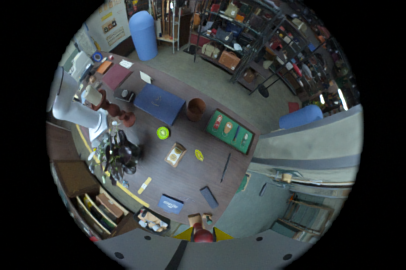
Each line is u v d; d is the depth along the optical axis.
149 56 1.377
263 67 1.254
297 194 1.461
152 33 0.964
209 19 1.435
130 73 0.404
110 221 0.377
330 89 1.016
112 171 0.174
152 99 0.370
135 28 0.661
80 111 0.158
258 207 1.296
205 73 1.613
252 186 1.363
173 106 0.383
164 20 0.923
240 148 0.450
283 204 1.422
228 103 1.571
